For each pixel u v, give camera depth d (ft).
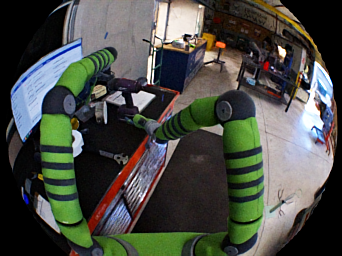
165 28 17.806
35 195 1.467
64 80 1.017
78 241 0.757
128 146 2.695
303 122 11.184
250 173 1.030
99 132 2.843
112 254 1.027
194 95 11.242
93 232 1.872
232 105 1.095
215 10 26.183
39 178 1.782
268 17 21.707
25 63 7.185
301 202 5.008
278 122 10.279
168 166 6.651
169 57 9.617
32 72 1.734
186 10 15.701
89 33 4.185
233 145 1.101
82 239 0.800
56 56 2.264
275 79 18.824
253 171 1.030
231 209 1.130
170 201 5.461
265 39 24.476
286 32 20.070
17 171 1.479
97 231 1.950
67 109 0.981
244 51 29.878
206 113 1.338
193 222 4.868
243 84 12.606
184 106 10.064
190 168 6.687
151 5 6.756
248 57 11.934
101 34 4.799
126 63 7.359
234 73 16.297
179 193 5.753
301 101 15.320
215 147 7.740
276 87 15.792
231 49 27.785
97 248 0.890
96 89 3.637
